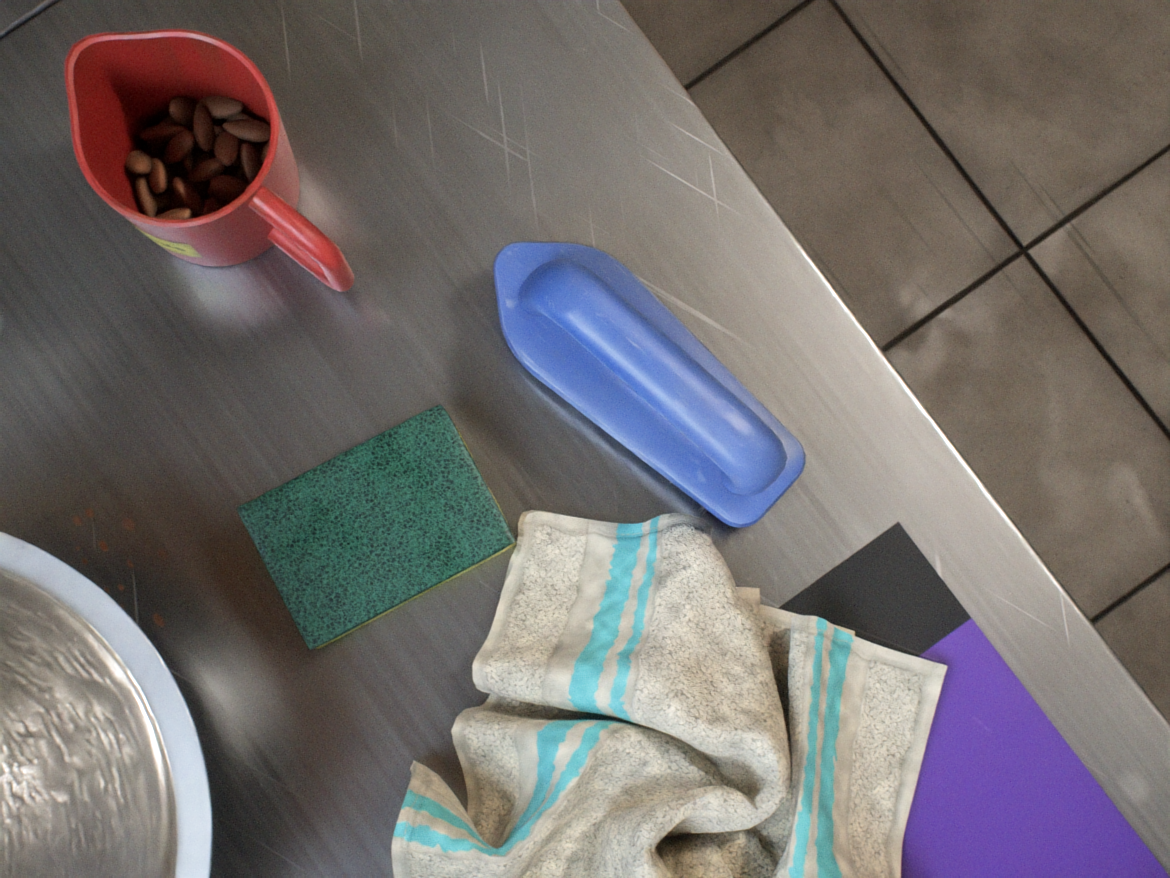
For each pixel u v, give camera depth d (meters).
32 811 0.741
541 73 0.913
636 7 1.828
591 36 0.915
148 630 0.882
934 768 0.874
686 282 0.901
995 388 1.786
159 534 0.887
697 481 0.854
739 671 0.844
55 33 0.914
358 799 0.873
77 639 0.760
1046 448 1.779
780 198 1.806
